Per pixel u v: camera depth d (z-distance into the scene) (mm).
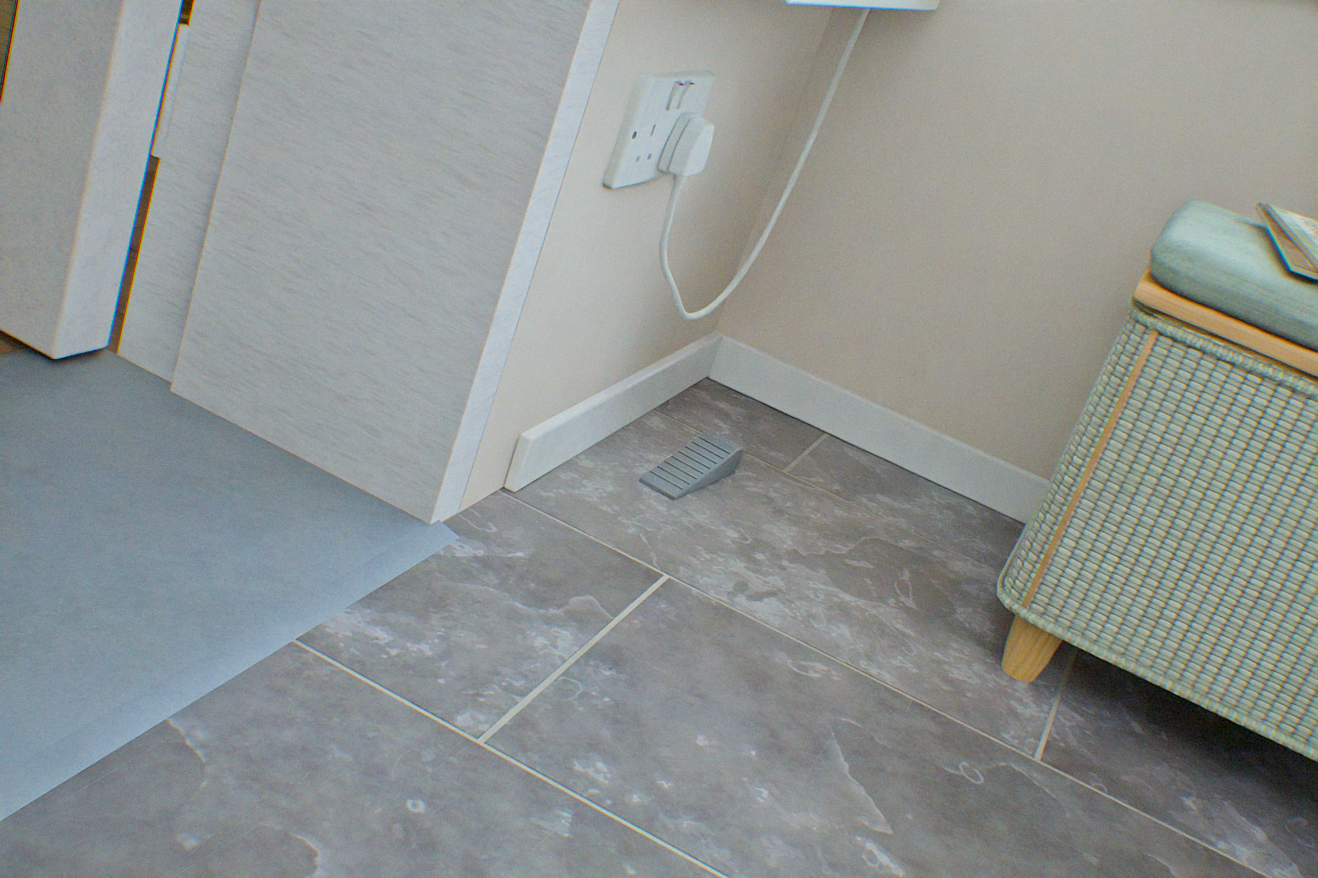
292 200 1094
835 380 1583
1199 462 1098
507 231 1039
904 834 959
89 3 1060
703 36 1197
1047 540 1157
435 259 1063
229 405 1154
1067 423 1507
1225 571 1108
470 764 878
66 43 1075
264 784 804
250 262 1119
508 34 1006
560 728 941
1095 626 1152
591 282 1205
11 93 1103
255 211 1107
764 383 1599
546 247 1088
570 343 1221
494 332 1068
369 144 1062
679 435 1447
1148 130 1420
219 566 971
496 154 1029
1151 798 1107
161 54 1100
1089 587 1147
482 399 1101
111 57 1062
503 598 1062
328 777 827
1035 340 1500
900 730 1077
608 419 1362
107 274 1152
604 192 1146
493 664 981
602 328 1278
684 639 1093
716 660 1081
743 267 1456
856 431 1575
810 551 1304
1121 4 1404
